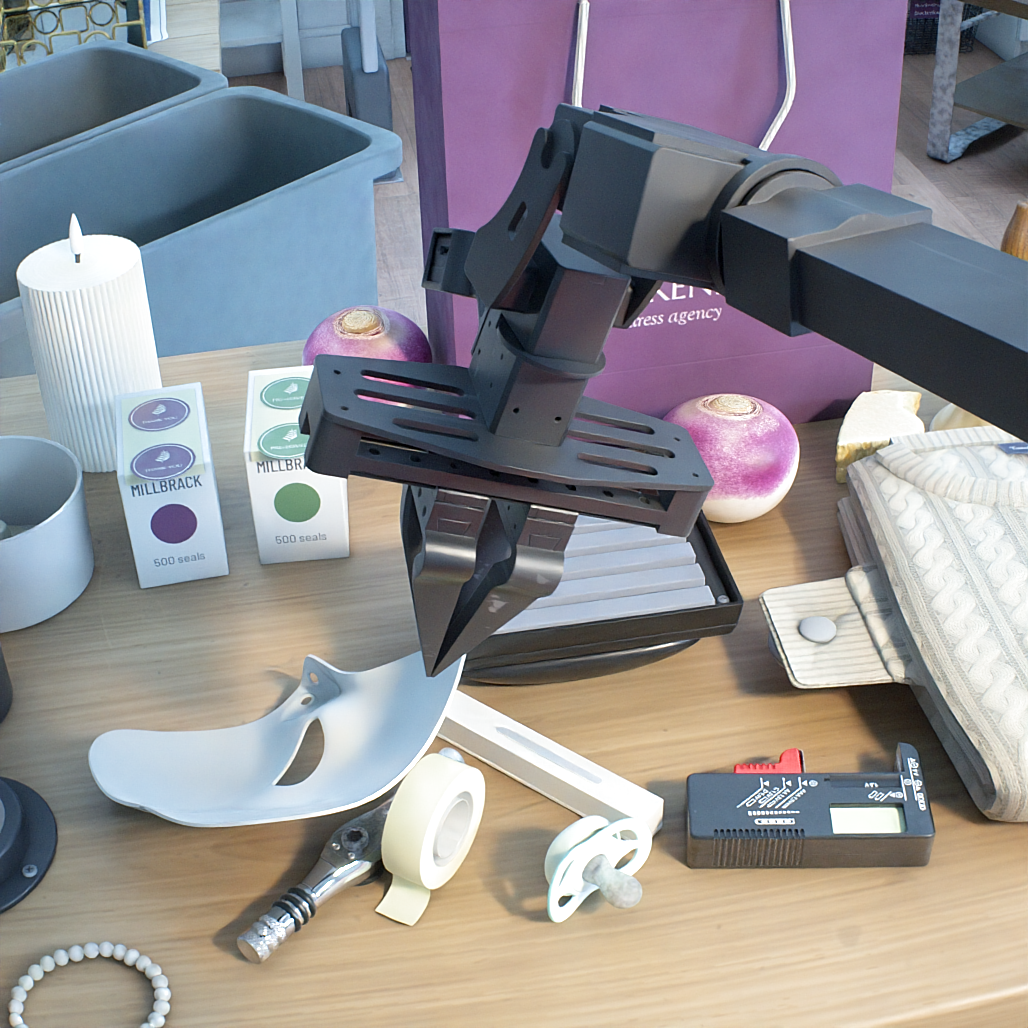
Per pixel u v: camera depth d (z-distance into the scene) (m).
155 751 0.730
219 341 1.410
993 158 3.607
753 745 0.733
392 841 0.640
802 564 0.845
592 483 0.548
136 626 0.817
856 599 0.769
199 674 0.785
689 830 0.663
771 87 0.825
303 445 0.815
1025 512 0.788
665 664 0.782
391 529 0.882
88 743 0.745
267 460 0.817
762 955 0.631
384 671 0.708
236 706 0.765
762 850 0.661
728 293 0.417
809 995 0.612
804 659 0.737
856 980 0.617
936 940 0.632
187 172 1.598
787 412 0.952
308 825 0.699
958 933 0.634
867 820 0.666
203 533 0.832
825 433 0.950
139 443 0.823
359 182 1.436
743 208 0.408
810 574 0.837
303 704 0.765
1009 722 0.668
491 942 0.642
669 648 0.760
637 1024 0.605
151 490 0.809
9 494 0.877
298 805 0.665
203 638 0.808
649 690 0.767
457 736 0.733
